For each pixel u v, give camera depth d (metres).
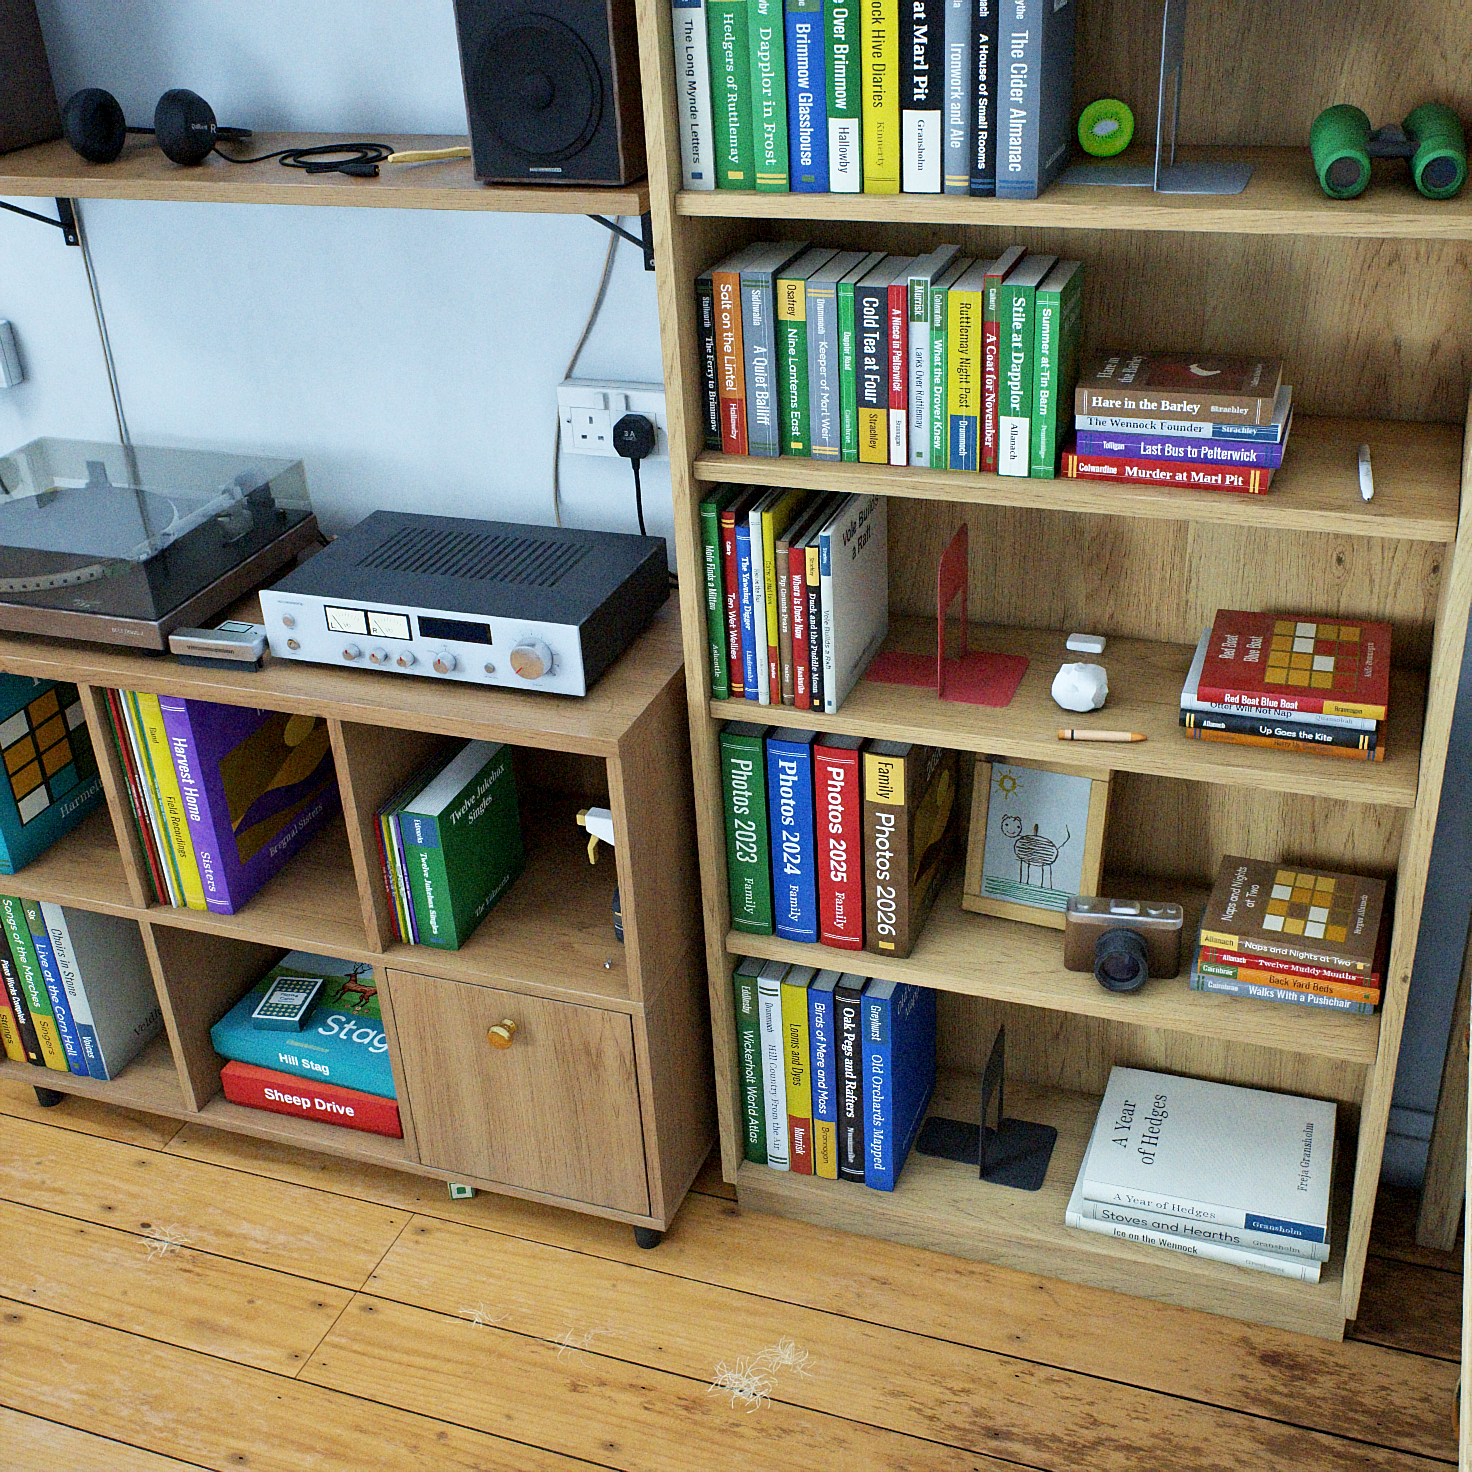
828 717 1.946
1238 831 2.144
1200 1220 2.127
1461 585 1.627
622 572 2.044
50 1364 2.199
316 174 1.937
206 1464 2.057
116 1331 2.239
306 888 2.313
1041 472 1.757
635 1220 2.243
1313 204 1.554
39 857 2.414
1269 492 1.699
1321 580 1.962
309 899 2.290
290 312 2.310
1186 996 2.003
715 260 1.847
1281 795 2.102
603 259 2.122
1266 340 1.861
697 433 1.860
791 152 1.687
